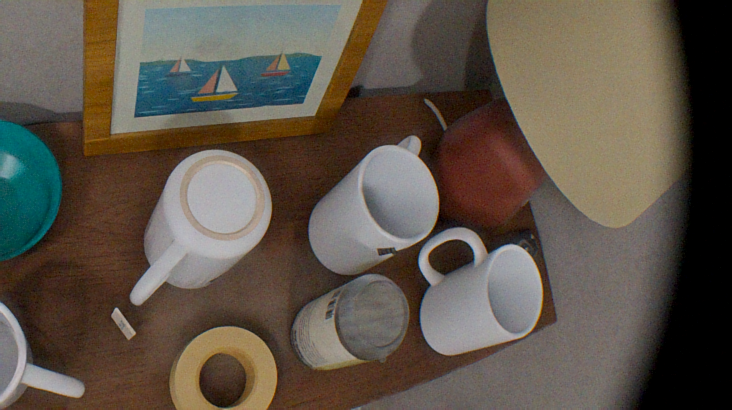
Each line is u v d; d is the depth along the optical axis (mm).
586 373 397
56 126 548
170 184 403
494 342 362
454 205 469
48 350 459
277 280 485
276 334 463
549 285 469
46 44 470
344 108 563
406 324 346
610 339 366
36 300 477
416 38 506
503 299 407
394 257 492
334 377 444
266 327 466
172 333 465
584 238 430
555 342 464
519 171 392
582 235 434
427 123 558
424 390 759
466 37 509
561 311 461
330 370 447
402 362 446
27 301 477
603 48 223
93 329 467
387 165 436
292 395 439
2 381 438
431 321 434
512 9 313
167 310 474
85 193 520
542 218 509
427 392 749
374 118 559
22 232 488
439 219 508
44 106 564
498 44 326
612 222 267
